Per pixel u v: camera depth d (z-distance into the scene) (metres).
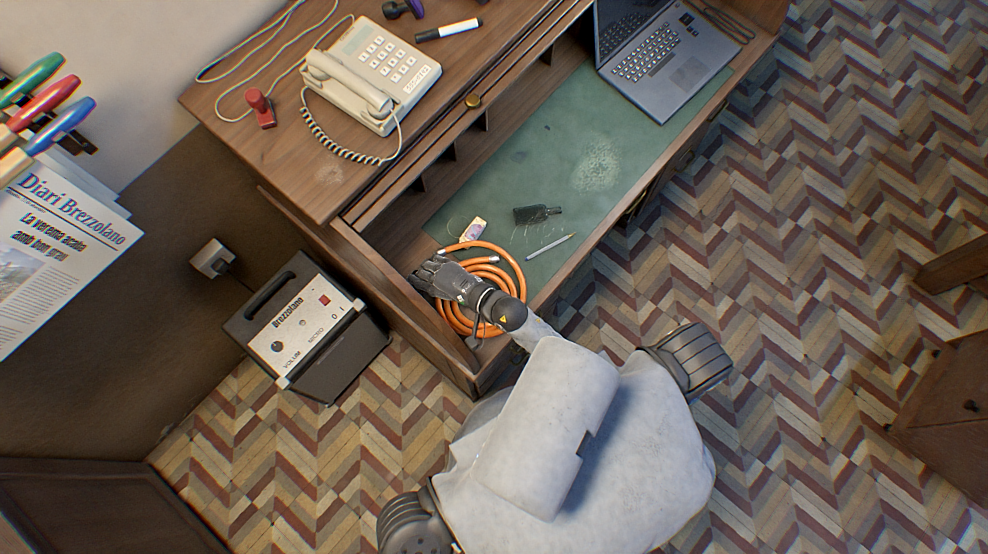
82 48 1.022
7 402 1.426
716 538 2.057
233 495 2.100
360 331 1.902
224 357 2.109
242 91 1.230
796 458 2.132
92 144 1.132
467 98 1.241
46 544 1.328
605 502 0.871
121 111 1.159
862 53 2.624
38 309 1.068
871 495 2.096
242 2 1.213
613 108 1.677
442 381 2.214
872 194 2.429
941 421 1.847
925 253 2.355
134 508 1.749
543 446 0.733
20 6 0.908
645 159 1.630
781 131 2.513
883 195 2.428
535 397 0.757
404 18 1.282
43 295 1.056
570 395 0.751
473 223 1.547
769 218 2.399
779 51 2.627
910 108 2.544
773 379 2.214
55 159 1.016
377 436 2.157
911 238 2.374
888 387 2.204
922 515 2.077
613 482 0.880
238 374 2.222
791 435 2.155
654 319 2.280
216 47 1.235
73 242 1.032
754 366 2.228
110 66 1.082
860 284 2.319
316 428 2.165
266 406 2.188
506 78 1.290
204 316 1.843
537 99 1.685
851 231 2.382
